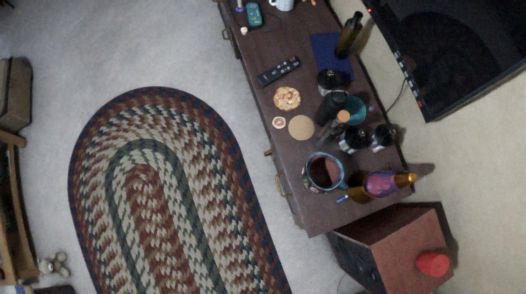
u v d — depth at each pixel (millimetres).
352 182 990
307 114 1069
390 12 667
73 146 1611
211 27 1770
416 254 738
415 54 642
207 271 1474
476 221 716
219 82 1690
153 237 1508
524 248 481
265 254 1497
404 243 745
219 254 1494
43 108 1668
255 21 1126
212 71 1705
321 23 1151
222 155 1600
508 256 553
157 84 1690
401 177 660
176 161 1591
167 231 1513
